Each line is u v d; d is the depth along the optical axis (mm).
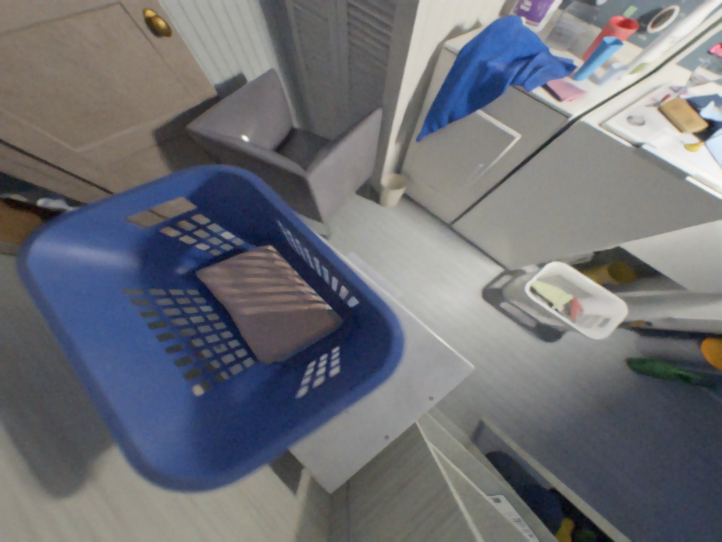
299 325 410
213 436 246
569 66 680
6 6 521
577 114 650
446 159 1058
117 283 320
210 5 806
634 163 634
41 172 817
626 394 1250
